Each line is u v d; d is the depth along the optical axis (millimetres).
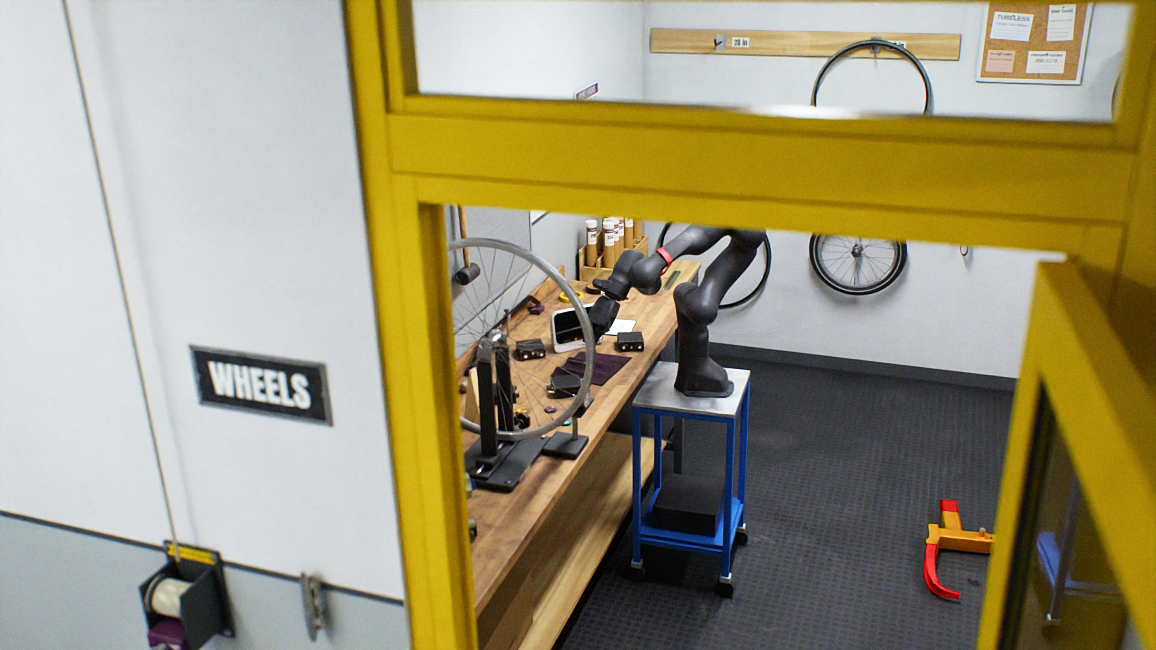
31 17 1796
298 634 2149
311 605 2044
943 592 3927
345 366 1841
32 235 1989
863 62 5154
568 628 3828
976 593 3955
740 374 3970
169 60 1729
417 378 1805
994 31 4881
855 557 4186
